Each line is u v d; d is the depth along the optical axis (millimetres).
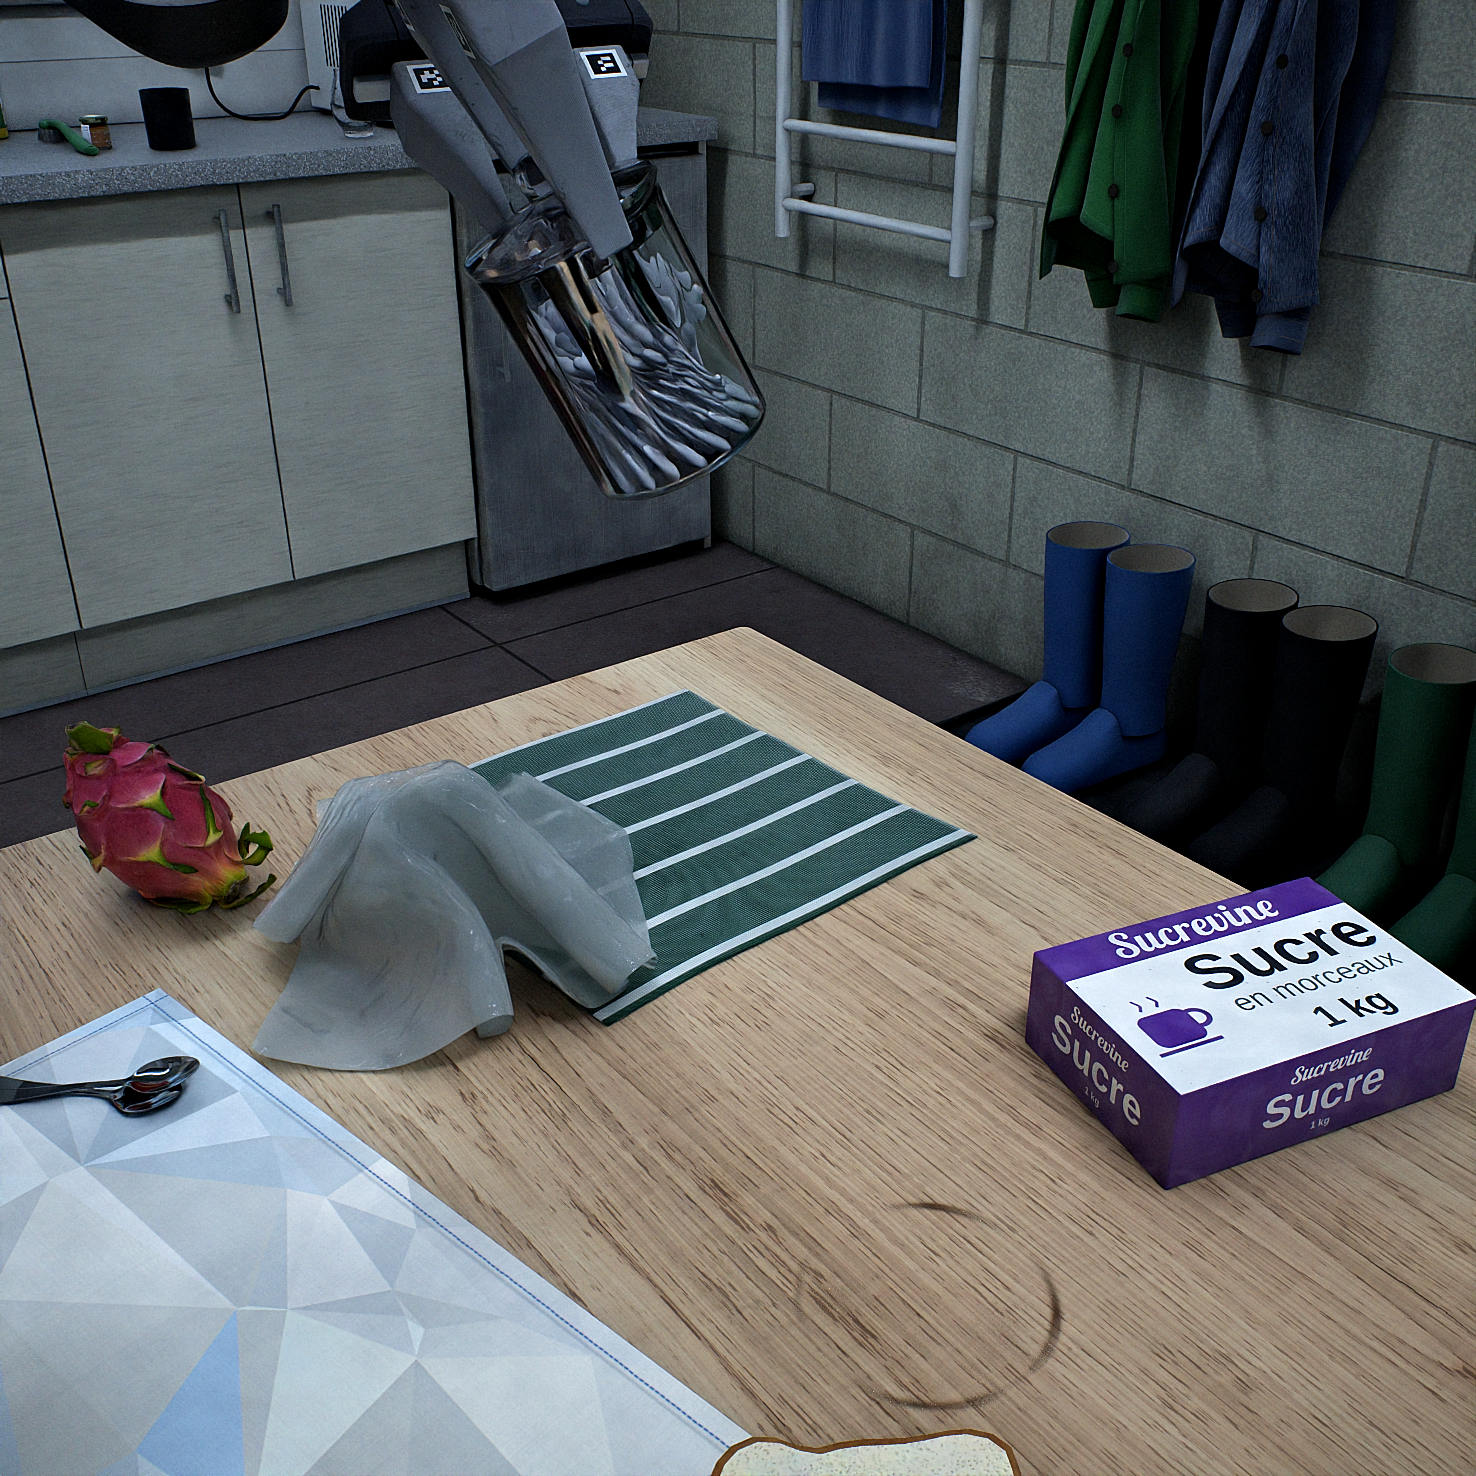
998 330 2712
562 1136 723
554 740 1071
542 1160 709
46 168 2442
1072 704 2610
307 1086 754
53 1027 794
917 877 919
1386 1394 596
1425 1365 608
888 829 966
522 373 3032
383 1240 664
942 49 2561
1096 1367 607
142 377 2640
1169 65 2188
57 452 2602
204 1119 731
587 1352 612
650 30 677
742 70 3063
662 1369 605
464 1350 613
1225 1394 596
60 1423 583
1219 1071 679
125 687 2882
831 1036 788
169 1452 572
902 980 830
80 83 2914
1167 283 2403
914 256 2826
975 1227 672
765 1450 557
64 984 827
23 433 2559
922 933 868
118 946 857
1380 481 2208
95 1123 729
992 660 2961
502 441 3061
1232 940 767
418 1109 739
